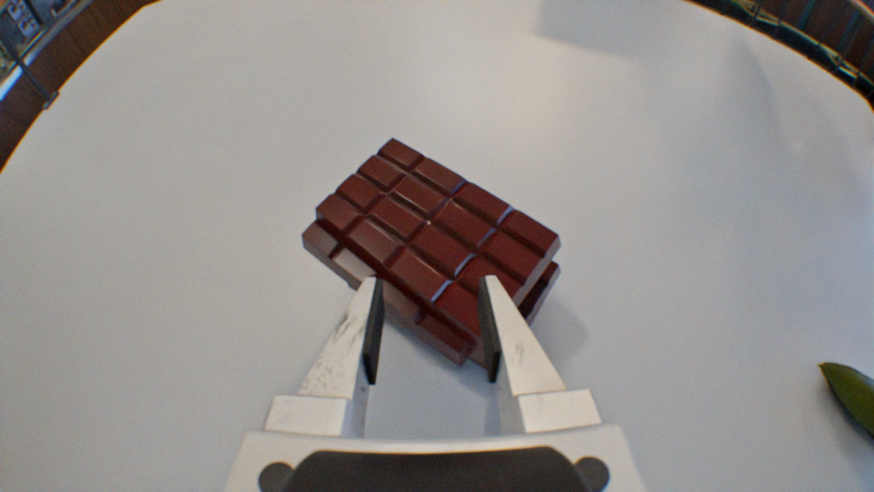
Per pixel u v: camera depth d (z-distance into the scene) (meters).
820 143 0.258
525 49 0.338
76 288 0.255
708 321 0.195
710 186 0.242
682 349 0.190
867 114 0.284
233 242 0.257
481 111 0.296
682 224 0.229
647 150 0.263
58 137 0.427
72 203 0.319
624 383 0.186
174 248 0.261
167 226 0.274
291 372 0.207
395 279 0.155
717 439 0.160
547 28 0.358
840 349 0.162
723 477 0.148
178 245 0.262
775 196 0.232
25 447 0.171
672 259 0.218
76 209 0.311
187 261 0.254
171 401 0.201
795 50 1.627
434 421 0.188
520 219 0.157
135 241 0.271
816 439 0.138
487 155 0.272
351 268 0.168
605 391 0.185
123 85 0.448
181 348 0.219
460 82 0.318
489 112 0.295
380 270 0.160
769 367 0.173
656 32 0.353
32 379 0.209
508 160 0.268
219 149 0.312
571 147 0.270
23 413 0.190
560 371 0.194
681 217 0.232
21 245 0.306
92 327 0.233
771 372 0.171
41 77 0.778
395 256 0.156
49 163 0.389
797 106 0.287
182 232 0.268
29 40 2.075
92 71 0.552
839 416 0.139
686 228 0.227
